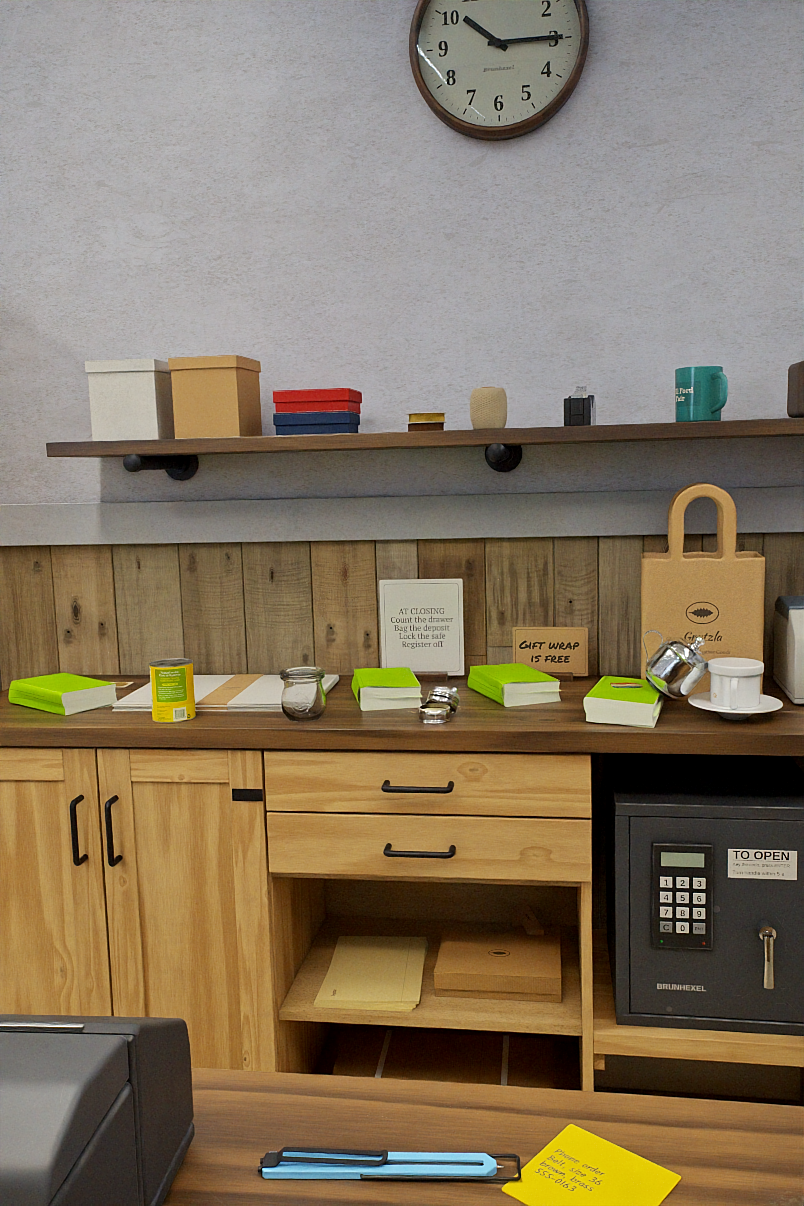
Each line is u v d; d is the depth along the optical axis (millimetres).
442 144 2011
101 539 2203
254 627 2204
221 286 2110
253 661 2215
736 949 1754
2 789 1858
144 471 2188
